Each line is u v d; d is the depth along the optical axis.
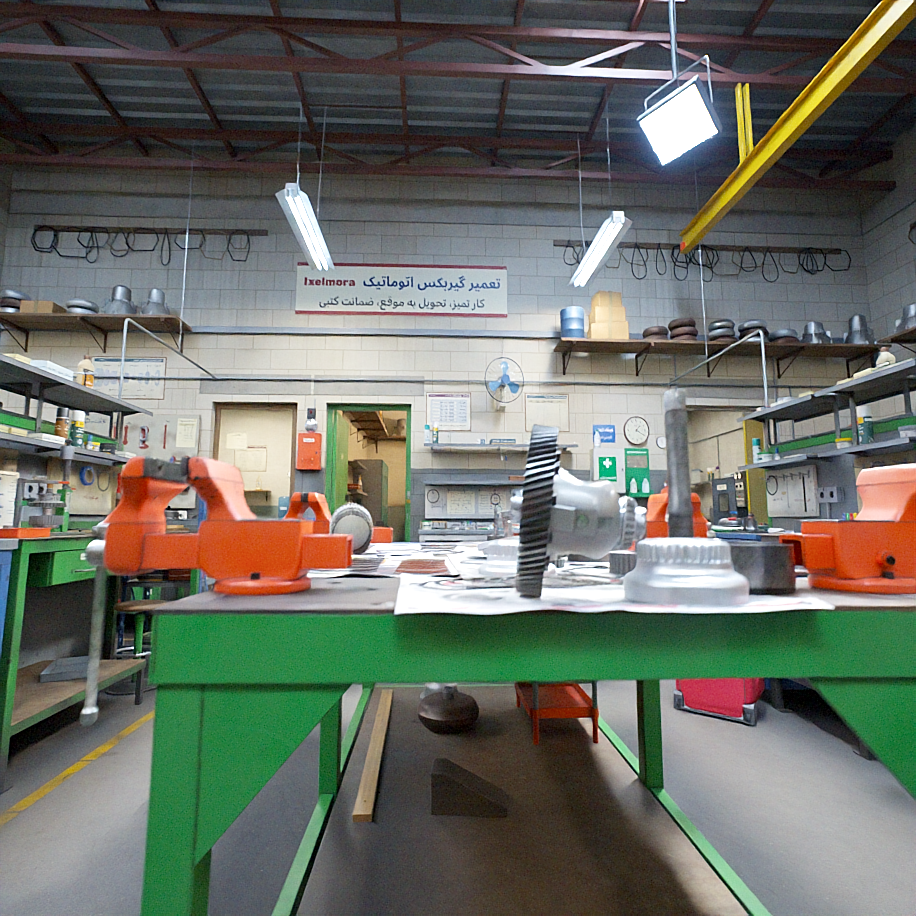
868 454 3.105
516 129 5.553
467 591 0.836
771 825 1.861
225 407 5.793
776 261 6.158
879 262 6.006
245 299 5.841
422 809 1.510
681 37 4.435
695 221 5.219
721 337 5.654
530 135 5.793
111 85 5.088
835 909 1.468
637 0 4.229
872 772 2.263
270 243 5.929
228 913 1.442
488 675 0.664
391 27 4.335
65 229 5.824
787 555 0.797
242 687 0.658
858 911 1.463
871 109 5.378
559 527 0.736
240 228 5.936
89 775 2.220
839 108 5.364
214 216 5.920
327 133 5.596
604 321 5.575
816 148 5.957
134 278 5.818
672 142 2.721
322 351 5.806
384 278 5.925
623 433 5.834
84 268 5.809
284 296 5.863
